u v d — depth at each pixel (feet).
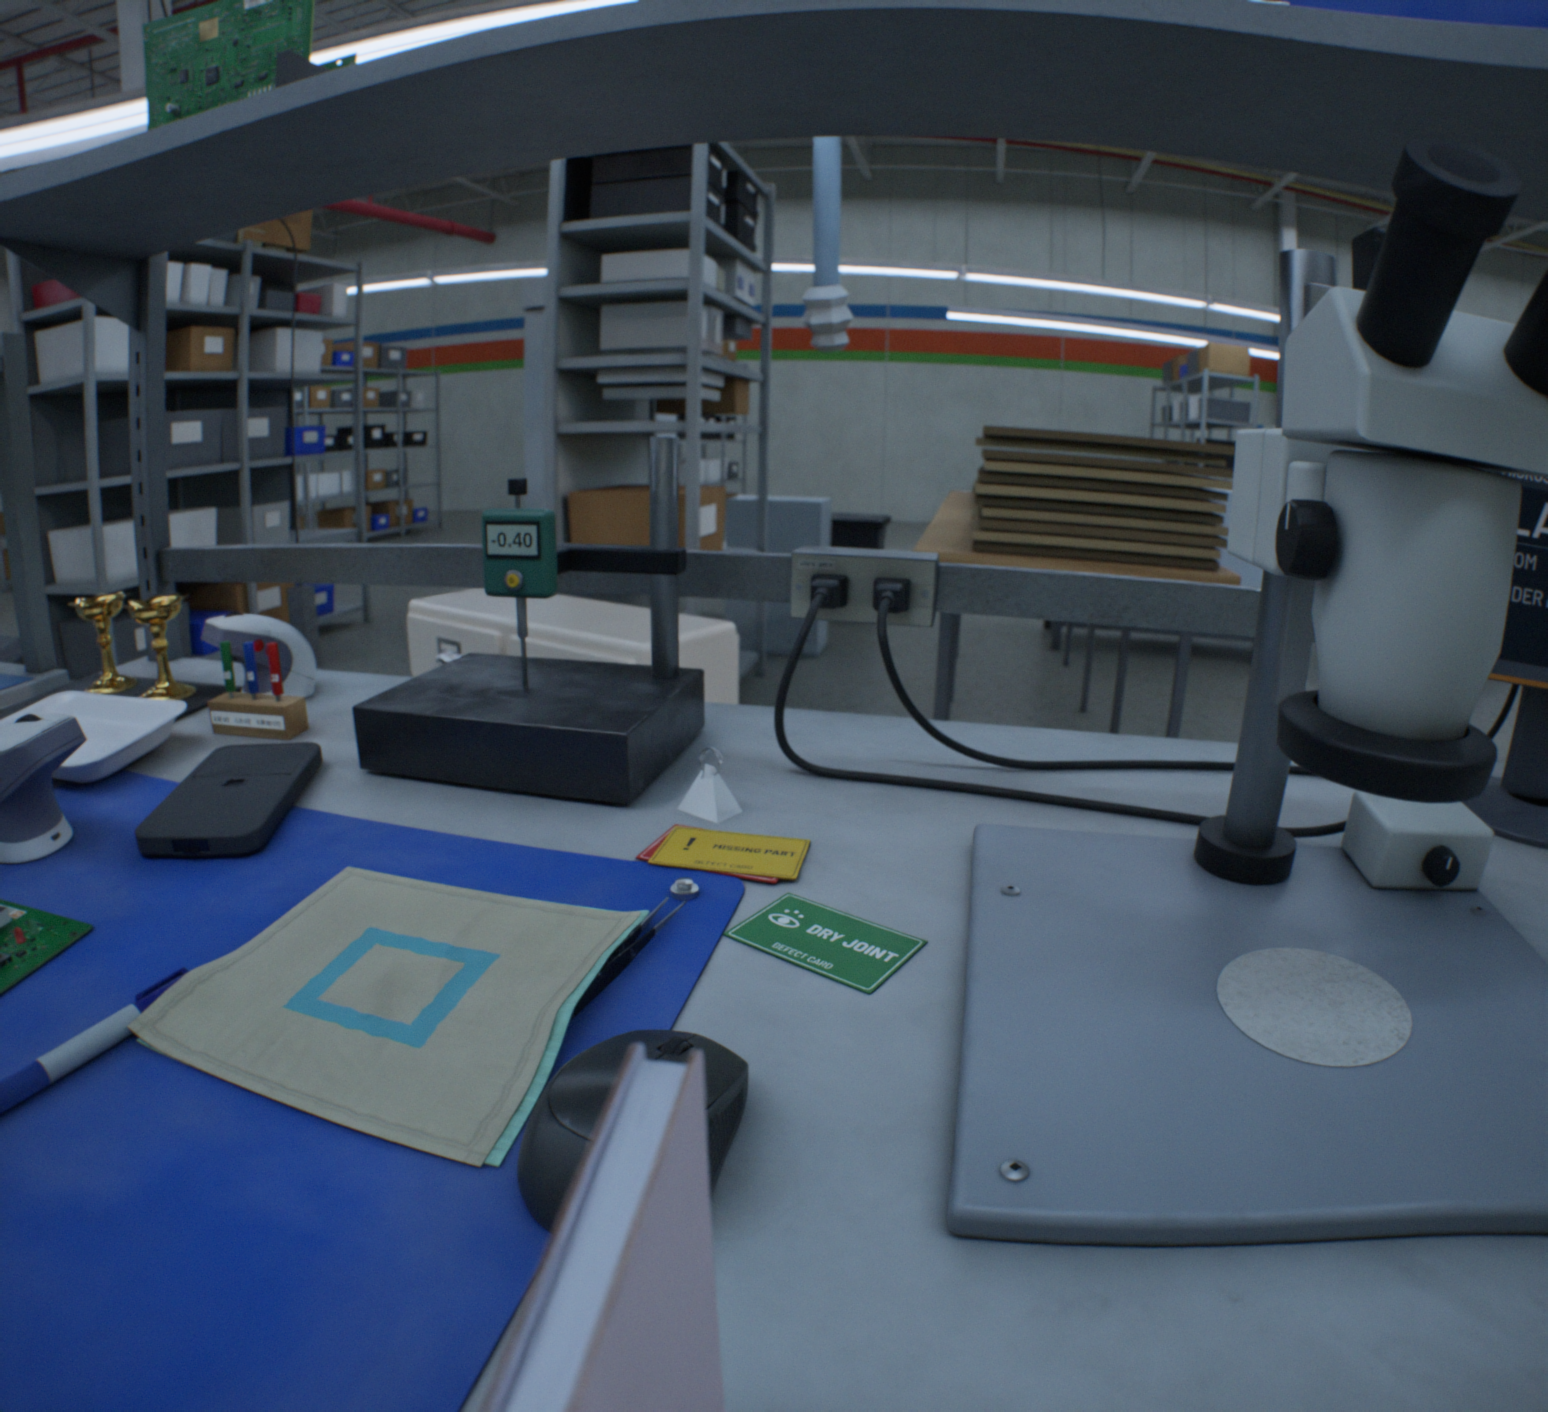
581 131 1.991
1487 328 0.783
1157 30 1.249
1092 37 1.329
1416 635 0.854
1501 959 1.161
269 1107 0.916
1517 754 1.854
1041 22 1.297
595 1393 0.256
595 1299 0.291
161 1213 0.715
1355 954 1.232
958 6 1.276
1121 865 1.570
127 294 2.541
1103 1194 0.815
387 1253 0.738
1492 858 1.629
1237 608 2.254
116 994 1.066
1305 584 1.336
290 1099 0.930
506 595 2.043
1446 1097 0.878
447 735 1.935
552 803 1.915
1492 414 0.745
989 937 1.336
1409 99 1.284
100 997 1.050
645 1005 1.220
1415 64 1.154
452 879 1.544
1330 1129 0.864
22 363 2.544
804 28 1.407
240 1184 0.784
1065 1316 0.711
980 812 1.932
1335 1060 0.986
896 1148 0.965
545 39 1.416
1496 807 1.818
